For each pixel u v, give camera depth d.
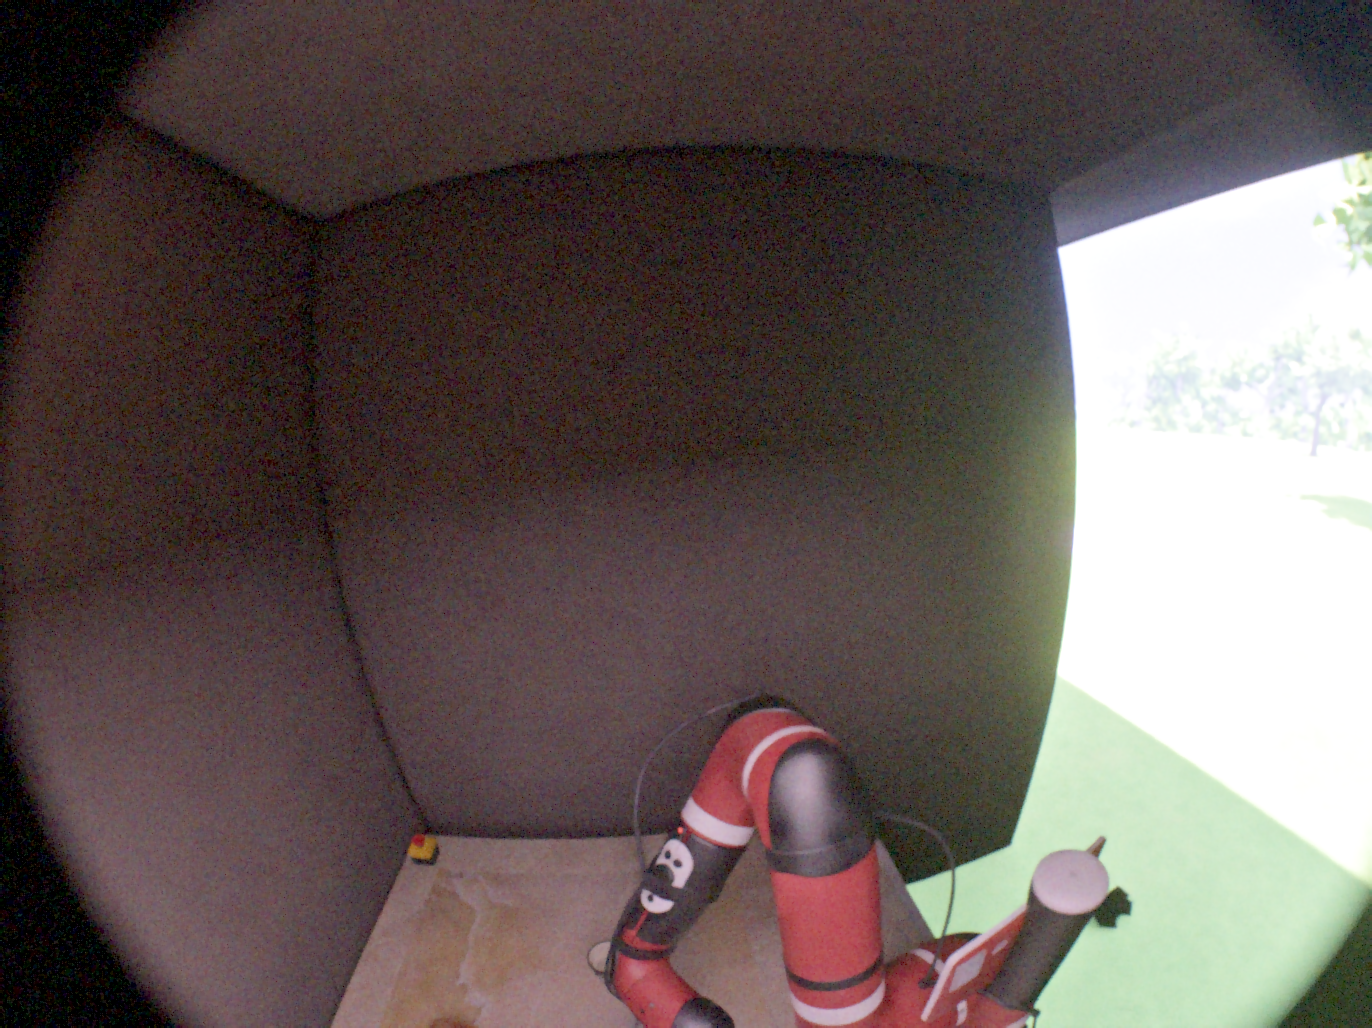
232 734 0.663
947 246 1.279
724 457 1.308
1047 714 1.652
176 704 0.529
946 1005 0.323
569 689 1.364
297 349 1.022
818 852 0.356
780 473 1.334
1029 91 0.744
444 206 1.076
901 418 1.352
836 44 0.695
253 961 0.454
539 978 0.723
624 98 0.868
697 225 1.188
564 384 1.221
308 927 0.655
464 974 0.697
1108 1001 0.858
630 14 0.585
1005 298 1.330
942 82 0.785
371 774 1.168
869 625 1.449
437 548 1.245
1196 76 0.473
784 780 0.386
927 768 1.597
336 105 0.588
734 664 1.413
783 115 0.993
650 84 0.825
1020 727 1.637
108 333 0.394
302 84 0.485
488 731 1.356
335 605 1.183
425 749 1.340
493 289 1.147
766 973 0.754
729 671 1.415
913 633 1.477
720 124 1.030
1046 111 0.806
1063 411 1.425
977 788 1.666
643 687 1.390
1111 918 1.171
